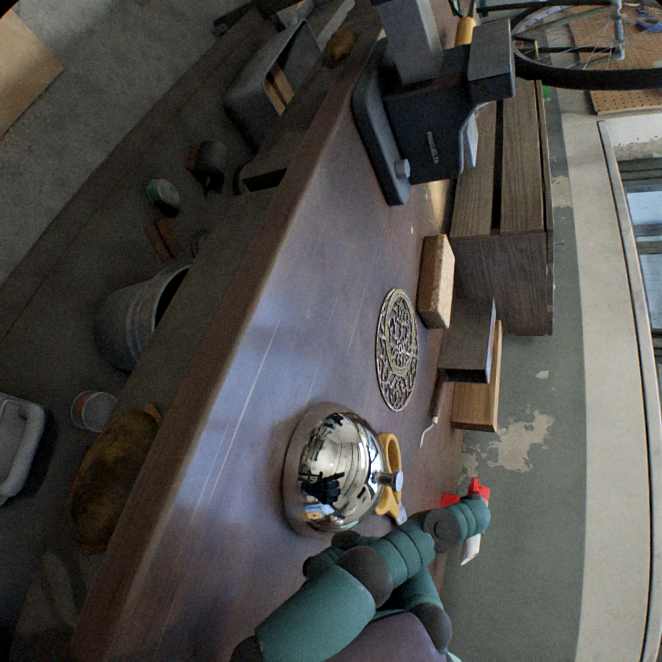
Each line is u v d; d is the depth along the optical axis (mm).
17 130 798
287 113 476
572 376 749
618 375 714
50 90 855
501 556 635
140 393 289
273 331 236
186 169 1008
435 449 579
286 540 247
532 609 573
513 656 547
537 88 710
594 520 607
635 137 1112
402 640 117
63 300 740
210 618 187
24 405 621
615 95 1108
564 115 1182
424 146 374
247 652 113
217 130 1101
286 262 247
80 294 771
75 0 867
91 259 790
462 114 337
